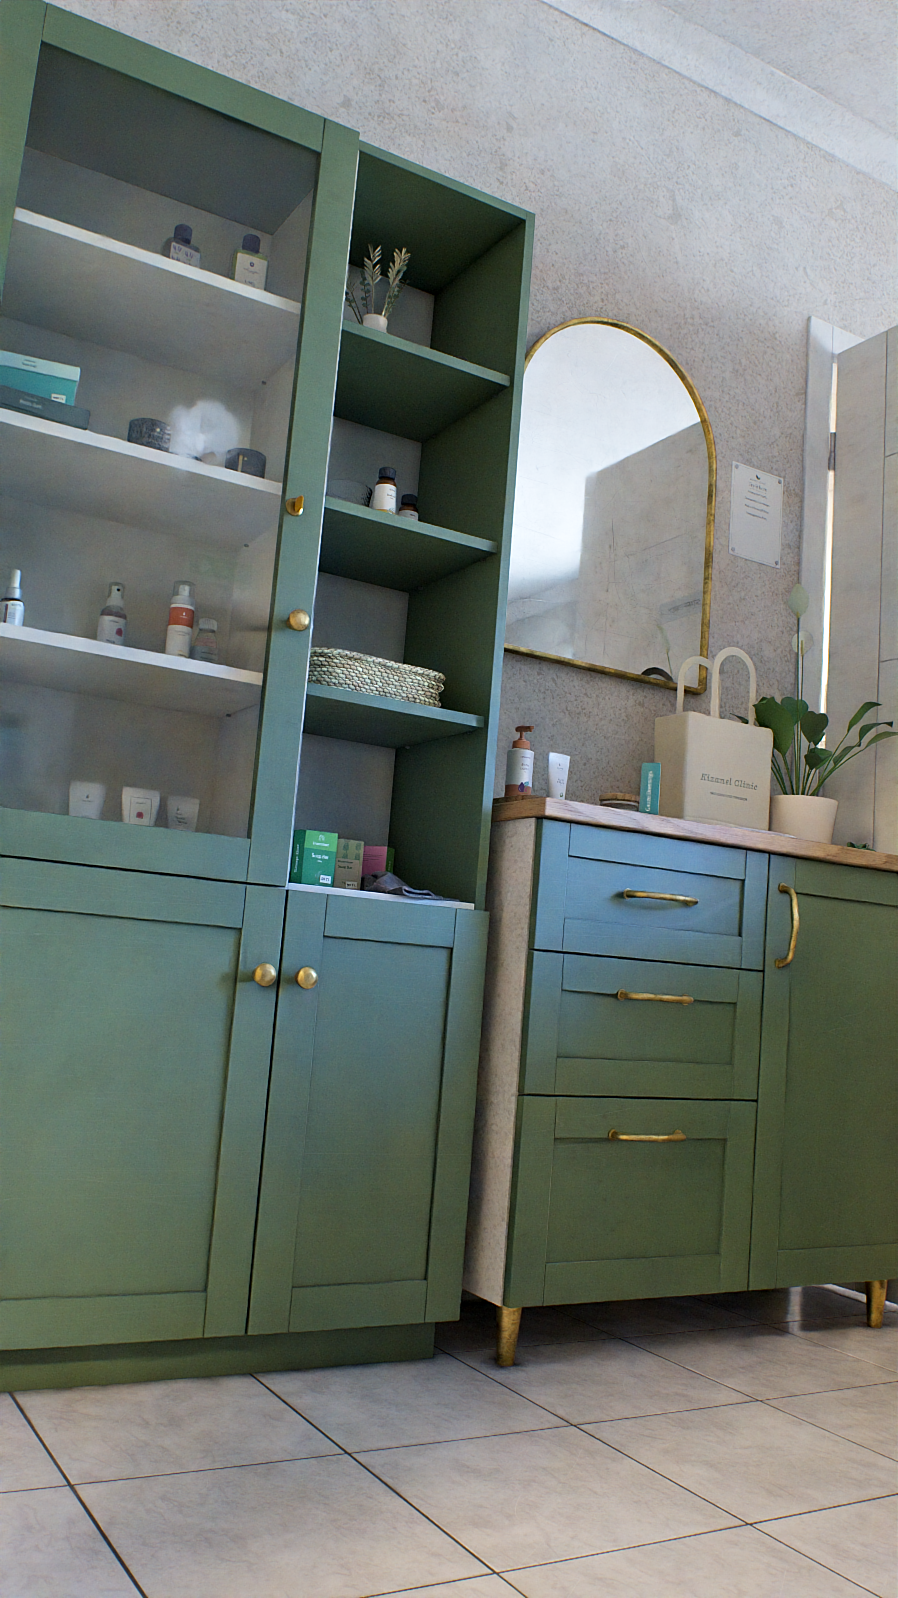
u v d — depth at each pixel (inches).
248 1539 49.78
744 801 98.06
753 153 114.61
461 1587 47.18
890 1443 66.55
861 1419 70.23
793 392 114.60
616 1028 78.85
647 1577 49.12
